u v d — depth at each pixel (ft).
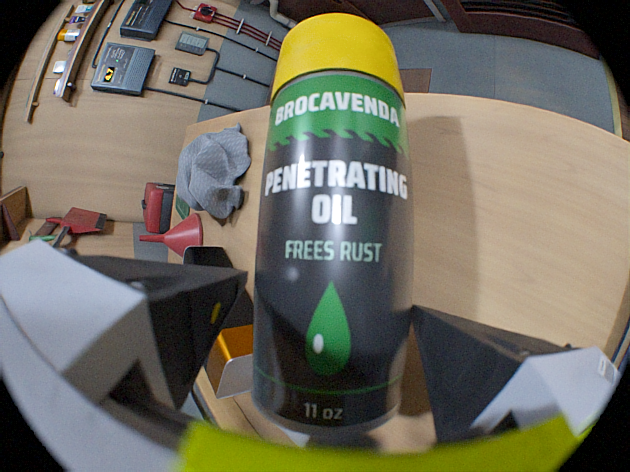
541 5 1.051
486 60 2.354
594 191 0.217
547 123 0.280
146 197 3.069
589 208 0.229
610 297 0.179
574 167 0.248
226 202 1.112
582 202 0.241
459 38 2.590
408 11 2.938
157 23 2.428
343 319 0.225
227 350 0.732
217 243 1.327
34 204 2.252
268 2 3.418
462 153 0.428
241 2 3.319
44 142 2.104
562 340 0.250
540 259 0.309
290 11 3.710
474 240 0.413
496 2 1.446
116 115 2.912
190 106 3.724
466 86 2.681
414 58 3.260
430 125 0.478
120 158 3.231
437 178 0.473
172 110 3.543
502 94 2.291
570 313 0.248
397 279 0.246
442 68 2.920
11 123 1.402
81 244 2.325
